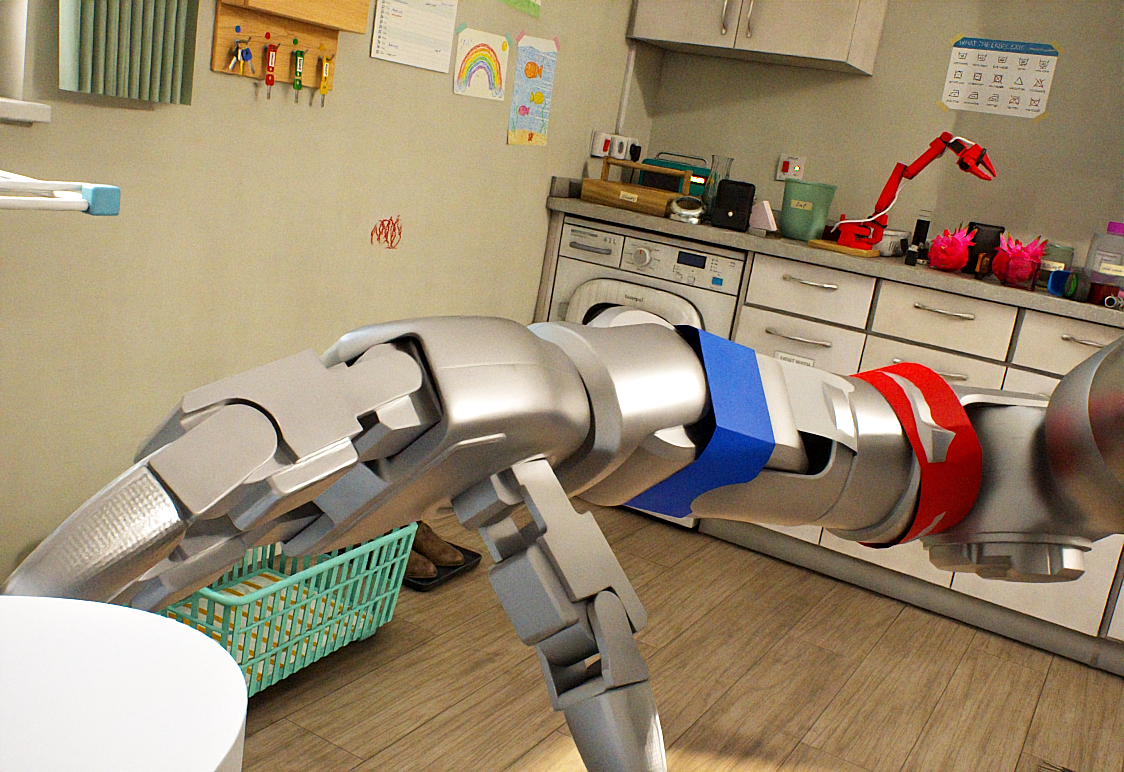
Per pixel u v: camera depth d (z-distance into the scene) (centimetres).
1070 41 319.8
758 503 37.6
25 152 187.1
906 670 262.8
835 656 264.0
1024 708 253.2
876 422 39.4
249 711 200.1
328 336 266.6
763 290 309.3
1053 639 287.2
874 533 41.1
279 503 22.5
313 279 257.0
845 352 299.5
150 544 20.0
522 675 229.8
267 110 231.7
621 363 32.7
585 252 338.0
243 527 23.3
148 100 197.1
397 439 25.8
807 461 37.8
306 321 258.5
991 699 255.0
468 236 307.4
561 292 344.2
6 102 177.9
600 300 332.8
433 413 25.9
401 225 280.3
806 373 39.2
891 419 39.8
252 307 242.2
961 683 260.7
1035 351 275.5
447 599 259.7
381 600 230.0
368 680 217.6
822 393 38.8
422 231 288.6
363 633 227.9
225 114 222.3
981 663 273.9
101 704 11.6
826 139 358.3
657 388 33.3
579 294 336.0
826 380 39.3
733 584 298.1
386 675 220.7
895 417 40.0
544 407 28.6
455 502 31.1
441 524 306.1
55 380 203.4
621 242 331.4
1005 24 327.9
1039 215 328.9
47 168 191.4
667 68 383.2
